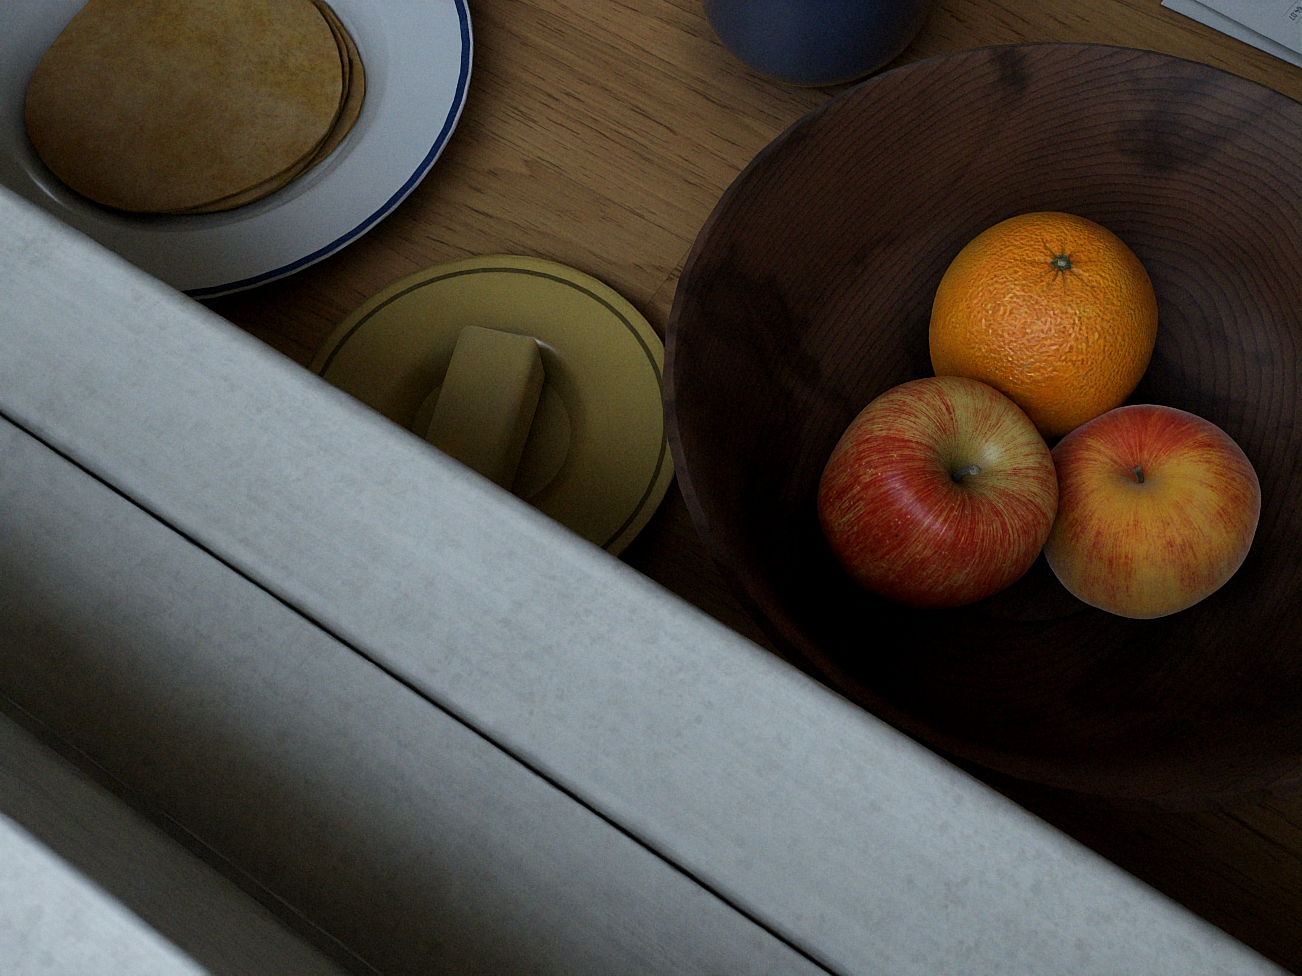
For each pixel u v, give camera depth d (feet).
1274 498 1.367
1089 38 1.751
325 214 1.588
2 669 0.846
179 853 0.750
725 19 1.616
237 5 1.759
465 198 1.671
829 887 0.774
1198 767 1.089
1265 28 1.734
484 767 0.810
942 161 1.414
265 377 0.931
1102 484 1.258
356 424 0.913
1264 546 1.348
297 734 0.822
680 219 1.648
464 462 1.381
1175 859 1.306
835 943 0.762
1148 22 1.759
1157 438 1.267
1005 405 1.248
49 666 0.846
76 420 0.921
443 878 0.782
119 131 1.674
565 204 1.663
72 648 0.850
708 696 0.824
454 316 1.538
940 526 1.184
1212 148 1.351
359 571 0.867
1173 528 1.215
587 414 1.488
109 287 0.967
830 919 0.766
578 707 0.824
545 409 1.518
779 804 0.795
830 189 1.368
